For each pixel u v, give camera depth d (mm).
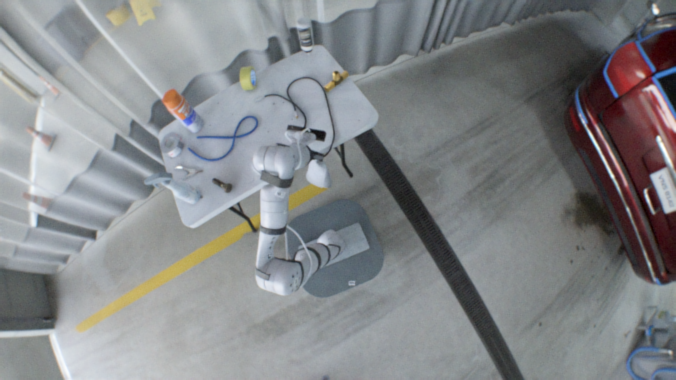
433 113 1933
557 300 1500
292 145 700
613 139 1110
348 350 1475
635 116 878
